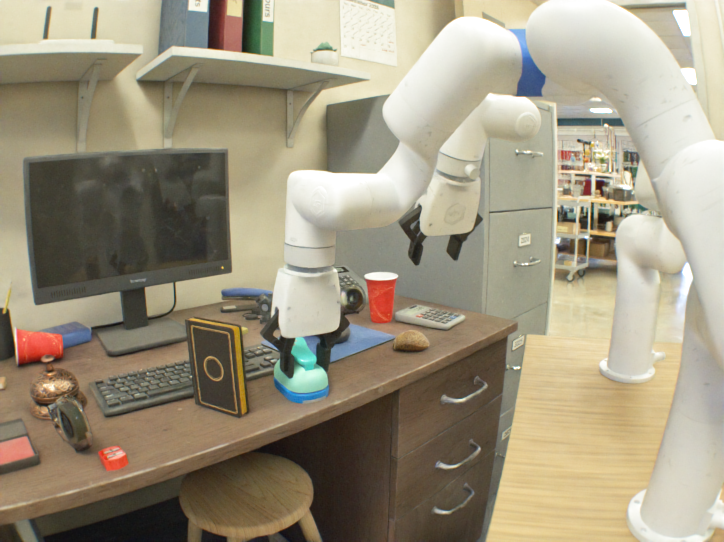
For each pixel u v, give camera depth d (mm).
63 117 1015
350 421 987
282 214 1531
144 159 970
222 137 1347
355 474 1000
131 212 967
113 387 725
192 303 1349
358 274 1583
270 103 1442
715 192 268
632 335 792
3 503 393
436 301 1358
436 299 1357
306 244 676
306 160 1568
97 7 966
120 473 506
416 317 1127
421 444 953
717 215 269
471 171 695
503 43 448
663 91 331
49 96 976
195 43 979
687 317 393
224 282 1416
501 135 688
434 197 736
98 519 1164
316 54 1318
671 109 331
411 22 1833
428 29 1911
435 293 1357
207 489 909
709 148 273
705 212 275
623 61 336
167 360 895
